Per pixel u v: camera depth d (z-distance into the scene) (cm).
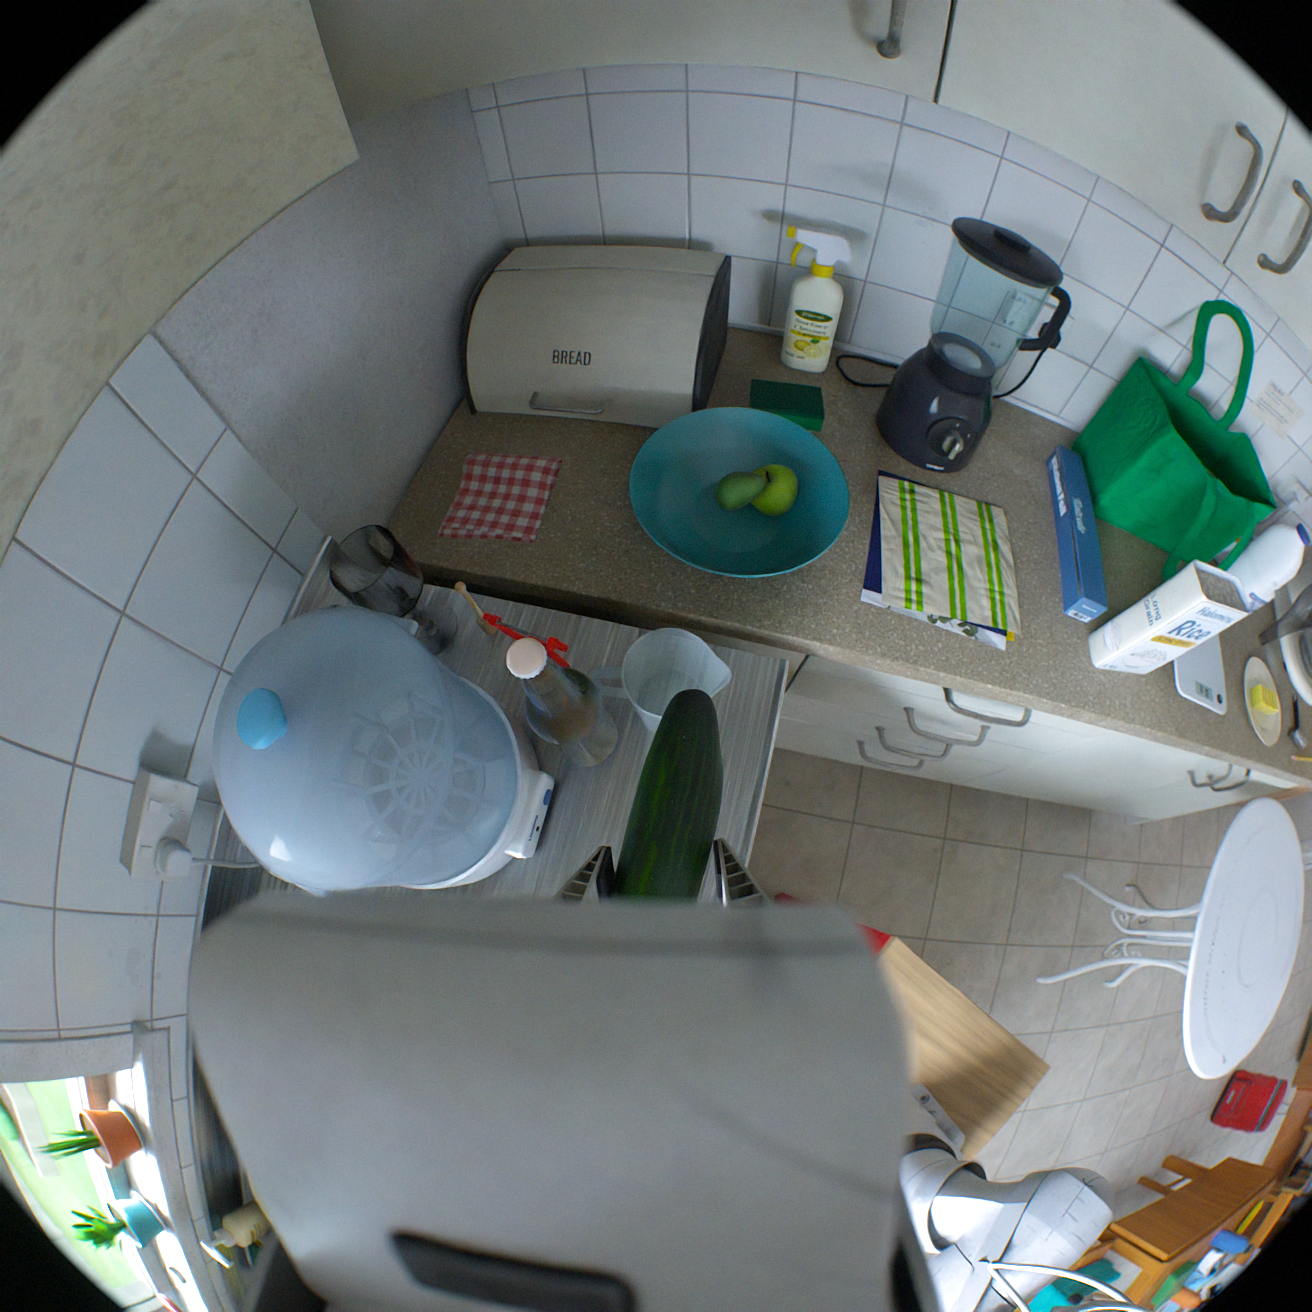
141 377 24.0
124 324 7.7
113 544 27.0
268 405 41.6
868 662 60.7
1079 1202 13.7
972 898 126.5
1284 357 28.7
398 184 42.6
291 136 9.1
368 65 20.1
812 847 135.4
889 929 125.7
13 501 5.8
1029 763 93.2
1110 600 60.7
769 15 16.7
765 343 79.8
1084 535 58.8
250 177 8.9
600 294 61.2
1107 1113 87.9
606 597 63.0
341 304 45.5
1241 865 55.8
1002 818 134.1
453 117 42.7
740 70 36.0
